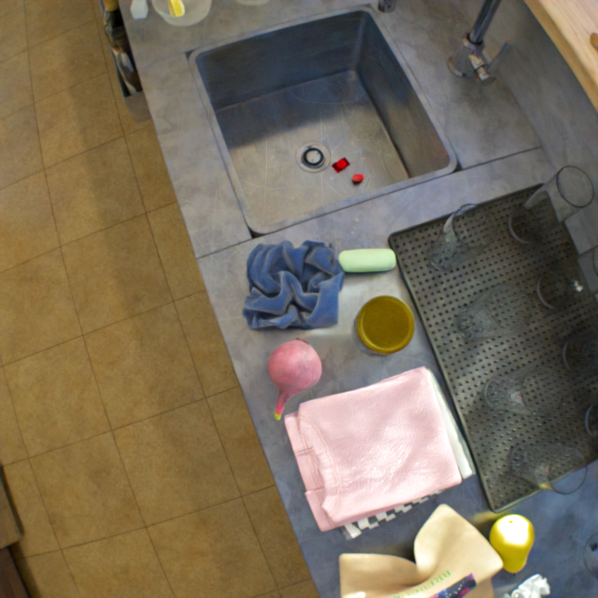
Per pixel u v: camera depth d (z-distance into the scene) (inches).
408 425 26.63
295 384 25.39
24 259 64.74
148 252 64.93
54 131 68.30
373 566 25.28
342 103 39.46
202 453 60.46
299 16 32.21
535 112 29.72
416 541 25.70
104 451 60.34
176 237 65.31
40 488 59.28
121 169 67.07
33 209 66.06
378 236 29.29
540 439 27.05
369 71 37.34
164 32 31.97
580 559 25.79
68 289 64.01
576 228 29.54
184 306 63.69
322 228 29.35
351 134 38.94
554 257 29.01
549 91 27.32
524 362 27.85
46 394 61.52
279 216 37.66
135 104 43.70
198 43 31.76
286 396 25.95
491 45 31.00
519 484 26.59
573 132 26.79
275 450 27.11
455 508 26.53
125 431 60.83
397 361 28.01
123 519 58.82
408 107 33.26
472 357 27.84
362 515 25.89
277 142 38.77
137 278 64.31
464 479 26.82
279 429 27.32
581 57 22.34
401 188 29.88
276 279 28.19
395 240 28.91
